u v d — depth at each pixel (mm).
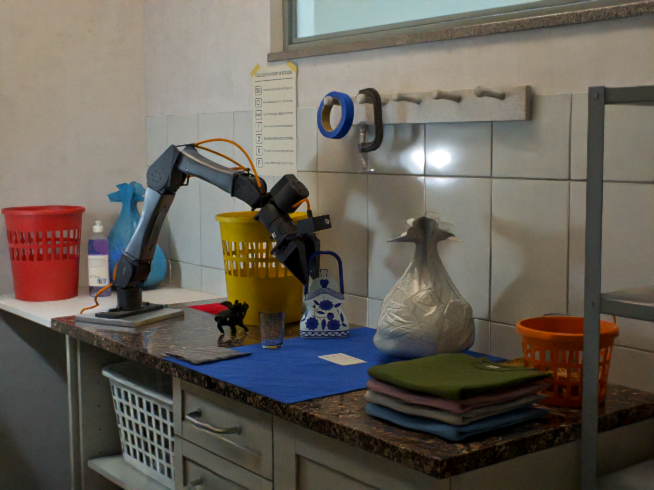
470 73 2064
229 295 2449
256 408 1769
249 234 2372
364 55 2337
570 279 1885
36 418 3116
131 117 3233
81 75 3117
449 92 2086
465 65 2074
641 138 1737
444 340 1917
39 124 3047
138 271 2480
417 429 1515
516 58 1960
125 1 3188
